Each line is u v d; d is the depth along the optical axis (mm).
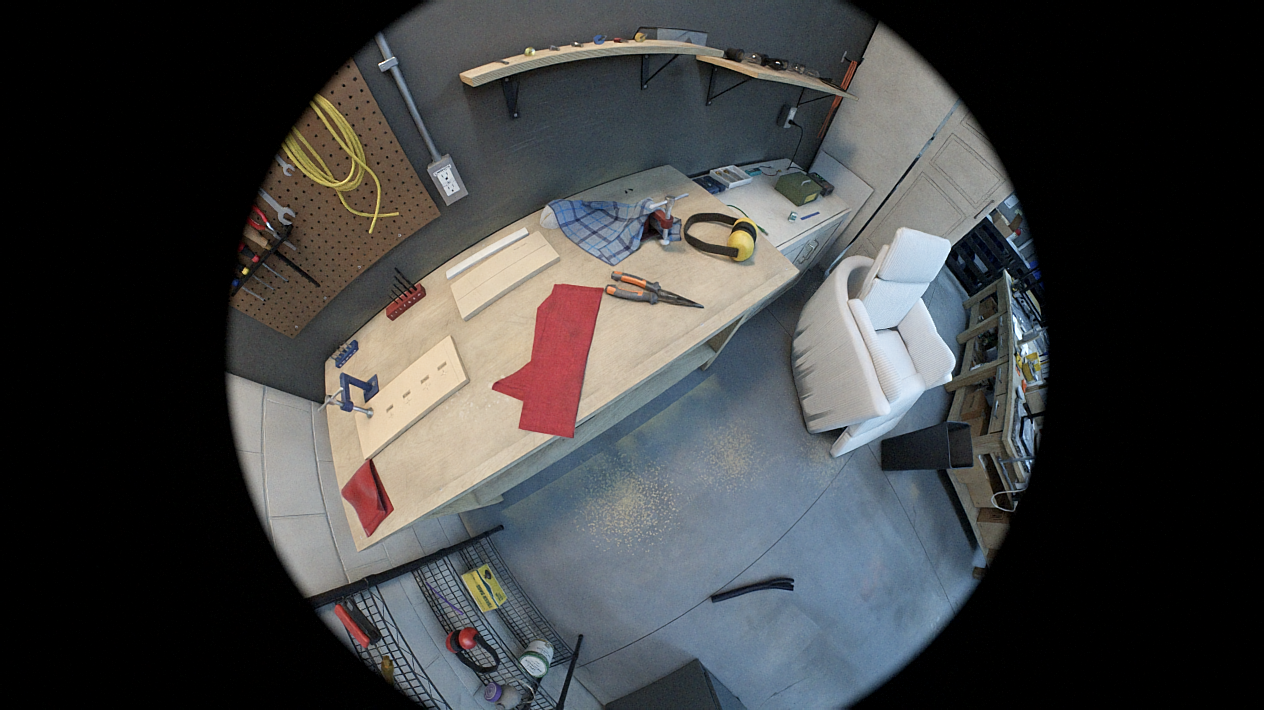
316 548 321
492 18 231
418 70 240
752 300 639
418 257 599
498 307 615
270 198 172
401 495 424
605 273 657
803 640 848
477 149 477
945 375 859
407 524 402
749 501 1236
